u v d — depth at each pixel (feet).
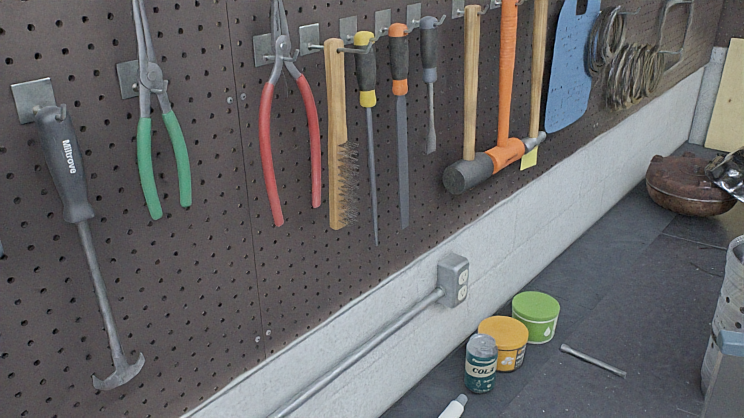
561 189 5.690
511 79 3.895
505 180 4.579
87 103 2.021
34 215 1.989
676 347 4.842
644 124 7.147
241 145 2.564
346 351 3.705
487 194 4.416
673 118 8.081
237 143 2.545
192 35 2.248
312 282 3.170
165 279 2.455
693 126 8.959
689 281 5.673
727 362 1.583
